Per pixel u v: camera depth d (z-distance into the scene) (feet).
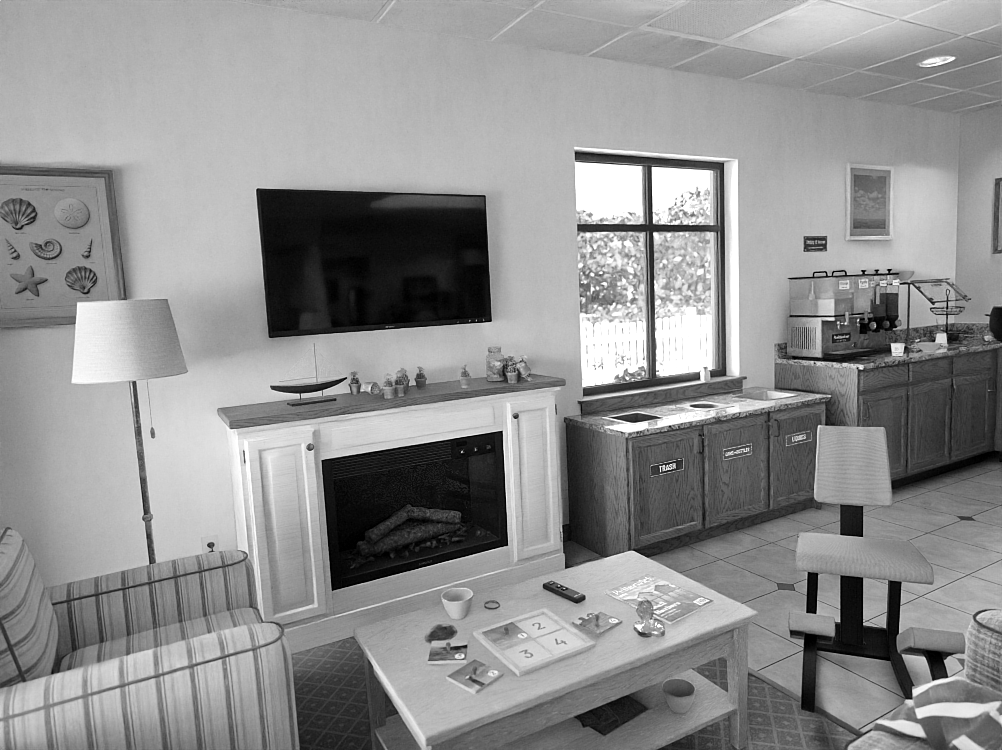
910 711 4.849
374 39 10.267
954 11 10.875
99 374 7.536
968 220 18.227
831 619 6.670
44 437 8.587
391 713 7.719
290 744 5.837
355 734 7.377
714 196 14.669
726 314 14.881
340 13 9.813
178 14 8.963
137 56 8.770
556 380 10.795
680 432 11.540
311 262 9.779
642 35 11.262
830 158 15.685
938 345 14.864
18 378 8.407
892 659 8.081
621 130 12.677
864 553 7.516
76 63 8.455
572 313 12.443
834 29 11.405
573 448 12.398
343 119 10.129
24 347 8.413
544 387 10.691
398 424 9.645
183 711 5.362
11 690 5.012
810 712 7.370
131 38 8.723
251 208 9.590
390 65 10.419
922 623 9.123
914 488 14.850
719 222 14.617
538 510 10.894
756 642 8.850
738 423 12.227
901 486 15.030
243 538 9.097
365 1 9.460
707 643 6.541
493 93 11.316
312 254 9.777
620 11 10.230
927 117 17.445
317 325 9.890
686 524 11.802
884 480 8.076
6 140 8.170
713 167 14.391
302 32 9.748
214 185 9.332
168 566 7.303
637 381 13.805
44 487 8.627
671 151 13.314
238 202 9.500
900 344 14.112
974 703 4.668
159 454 9.249
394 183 10.592
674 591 7.175
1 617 5.238
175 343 8.129
